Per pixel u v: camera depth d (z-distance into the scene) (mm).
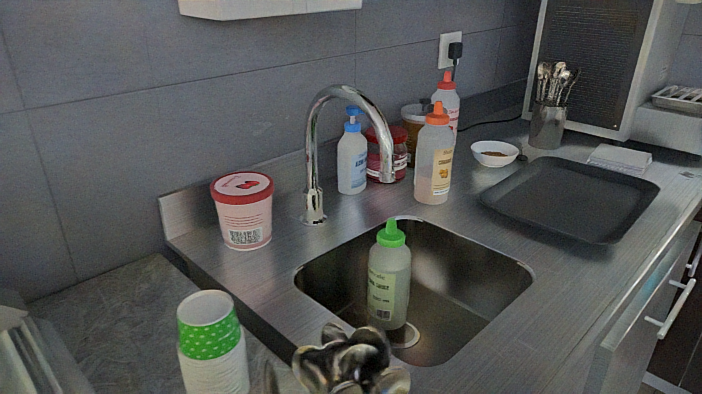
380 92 1081
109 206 723
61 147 649
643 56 1090
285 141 928
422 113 1026
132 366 563
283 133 918
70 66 626
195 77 754
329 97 713
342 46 955
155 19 683
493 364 554
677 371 1567
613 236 796
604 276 710
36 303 665
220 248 775
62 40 610
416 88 1172
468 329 793
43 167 642
